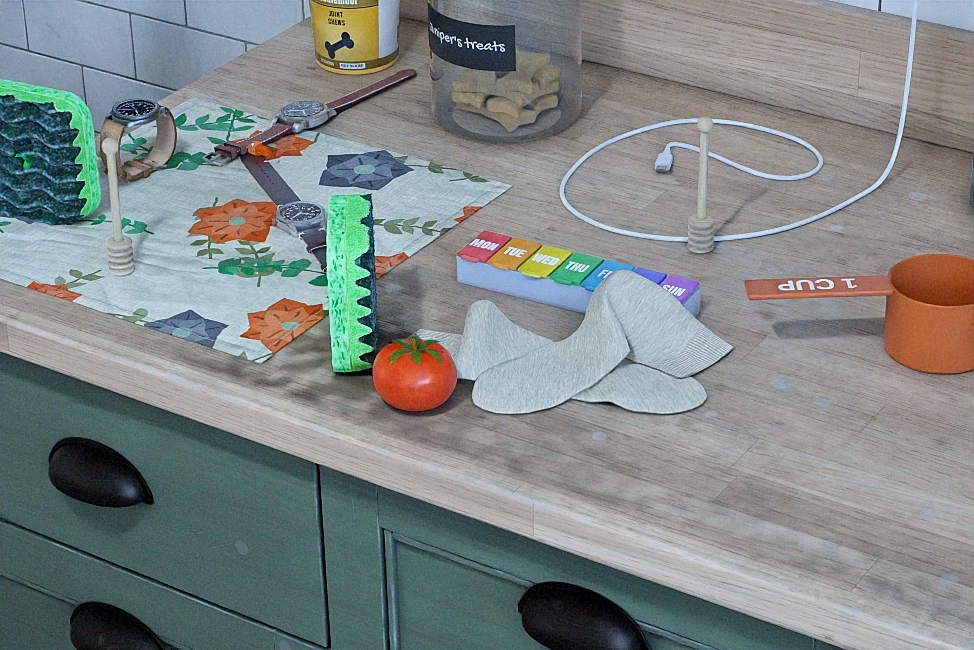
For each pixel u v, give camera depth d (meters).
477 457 1.605
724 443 1.614
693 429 1.630
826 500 1.553
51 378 1.817
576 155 2.001
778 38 2.046
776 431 1.626
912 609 1.450
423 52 2.193
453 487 1.593
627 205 1.920
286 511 1.734
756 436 1.621
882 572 1.483
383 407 1.661
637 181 1.957
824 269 1.822
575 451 1.609
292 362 1.717
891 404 1.653
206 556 1.807
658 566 1.522
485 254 1.799
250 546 1.774
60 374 1.809
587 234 1.878
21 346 1.780
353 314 1.662
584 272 1.771
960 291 1.729
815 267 1.825
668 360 1.704
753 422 1.636
